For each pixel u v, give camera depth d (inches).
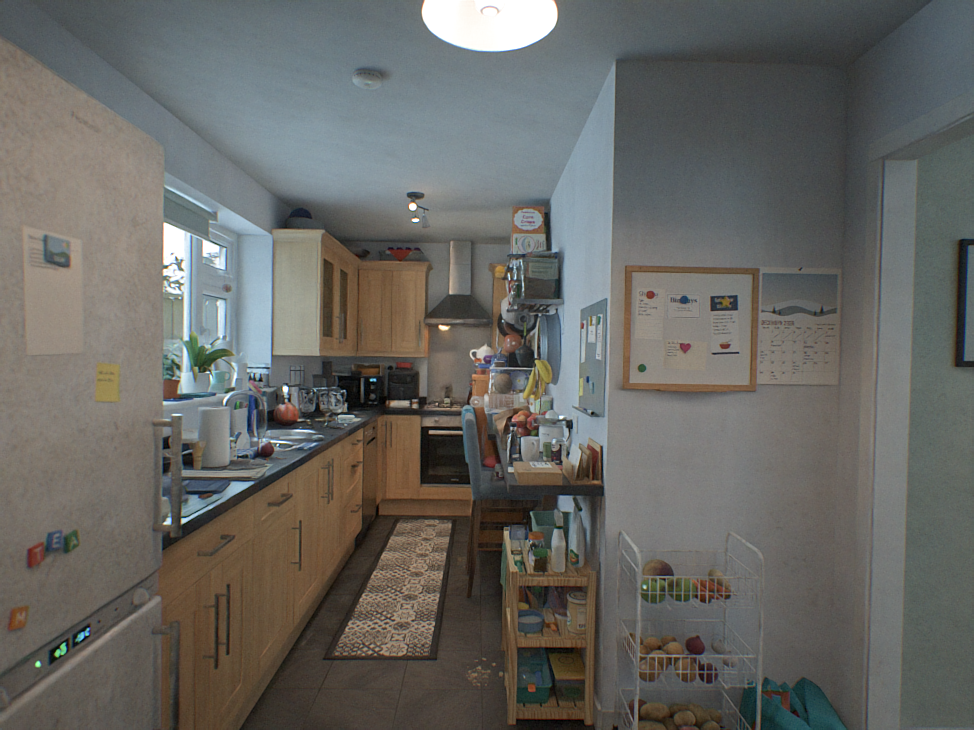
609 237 87.51
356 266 210.53
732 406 86.92
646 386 85.91
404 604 131.99
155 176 54.66
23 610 39.12
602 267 92.08
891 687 79.81
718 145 86.08
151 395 54.62
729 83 85.93
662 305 85.97
